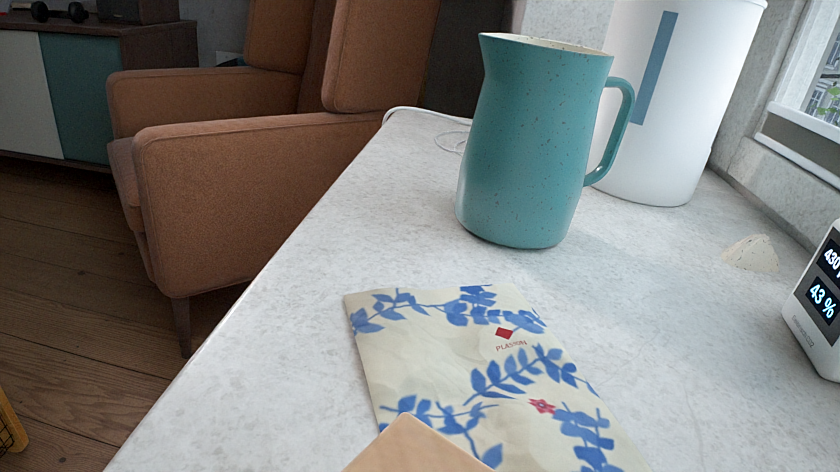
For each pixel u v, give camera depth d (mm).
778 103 561
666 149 493
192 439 199
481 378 253
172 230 954
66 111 1608
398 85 1180
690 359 292
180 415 209
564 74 319
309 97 1563
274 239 1122
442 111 1873
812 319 305
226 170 964
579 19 679
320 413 222
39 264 1410
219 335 259
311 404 226
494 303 313
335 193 448
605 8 666
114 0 1484
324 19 1431
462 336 284
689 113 473
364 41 1045
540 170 352
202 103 1442
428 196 469
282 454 200
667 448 226
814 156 483
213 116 1485
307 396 230
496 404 228
